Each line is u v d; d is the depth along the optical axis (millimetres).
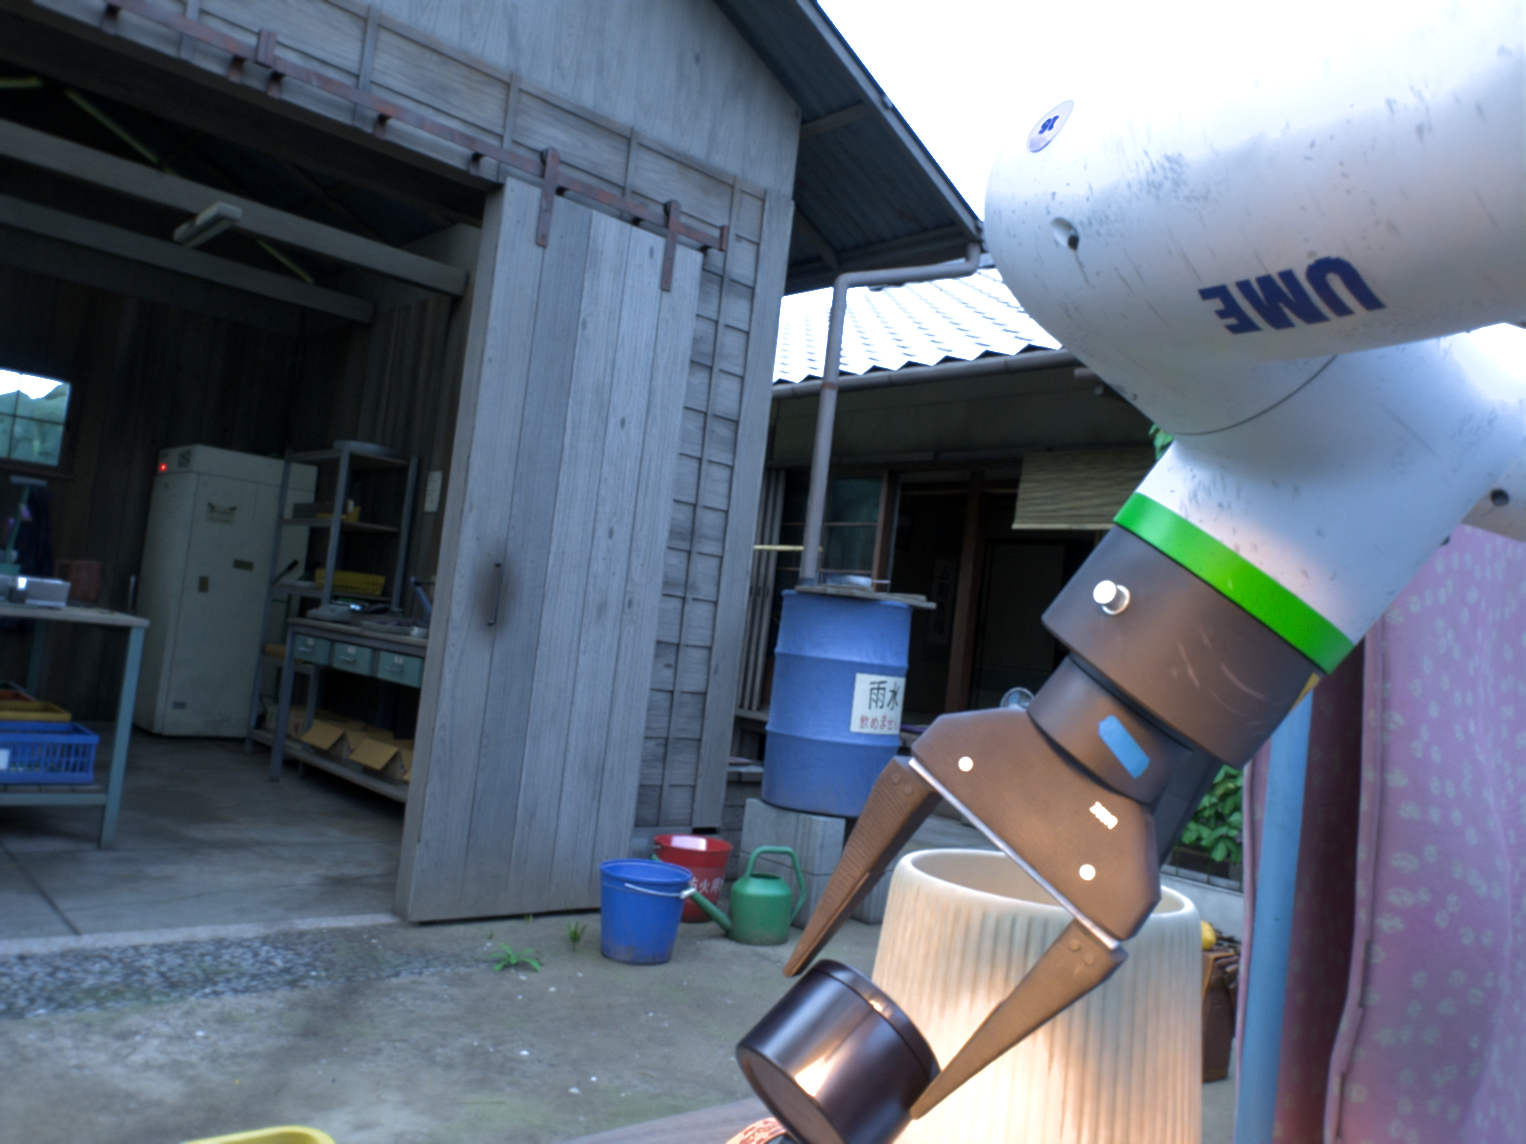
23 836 3977
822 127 4462
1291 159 295
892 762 520
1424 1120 1168
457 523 3539
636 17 3888
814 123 4474
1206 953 2894
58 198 6878
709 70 4100
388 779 5037
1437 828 1169
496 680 3543
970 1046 488
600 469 3763
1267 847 1152
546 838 3681
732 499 4224
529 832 3639
